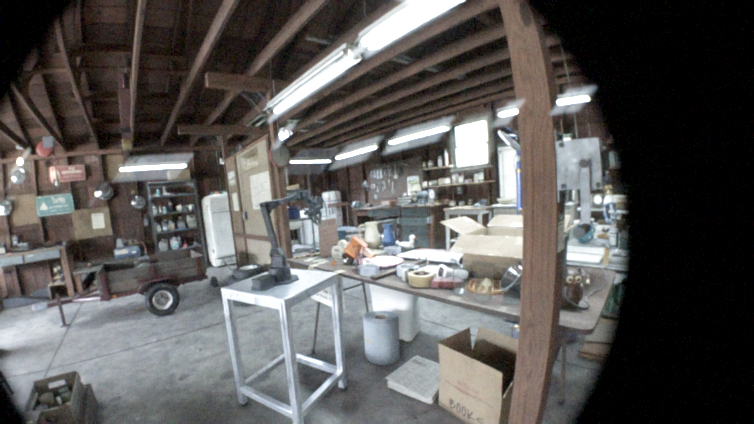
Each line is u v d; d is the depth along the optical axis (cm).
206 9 341.7
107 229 535.5
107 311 371.9
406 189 611.4
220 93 506.7
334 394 171.5
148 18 326.3
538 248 69.9
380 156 663.5
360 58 189.0
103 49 232.8
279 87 327.3
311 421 150.7
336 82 370.0
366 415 150.4
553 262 67.1
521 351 76.5
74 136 482.2
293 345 134.7
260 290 145.7
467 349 155.8
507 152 405.3
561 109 351.0
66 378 158.3
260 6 360.5
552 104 62.1
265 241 389.6
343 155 643.2
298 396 138.0
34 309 307.1
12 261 408.7
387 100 449.3
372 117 558.8
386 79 372.6
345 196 802.1
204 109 535.6
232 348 163.8
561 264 69.8
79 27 286.3
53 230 492.8
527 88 65.2
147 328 303.3
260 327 281.1
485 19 236.9
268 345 243.0
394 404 155.9
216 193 595.1
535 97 64.1
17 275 456.9
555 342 73.3
